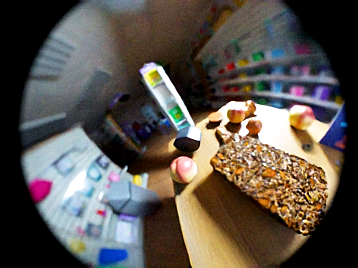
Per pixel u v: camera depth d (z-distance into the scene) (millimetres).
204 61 1532
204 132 319
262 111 178
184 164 150
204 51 1110
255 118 132
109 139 1883
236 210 54
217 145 220
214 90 2000
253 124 134
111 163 997
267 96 631
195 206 102
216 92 1849
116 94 1718
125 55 682
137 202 459
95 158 658
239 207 55
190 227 59
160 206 665
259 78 489
